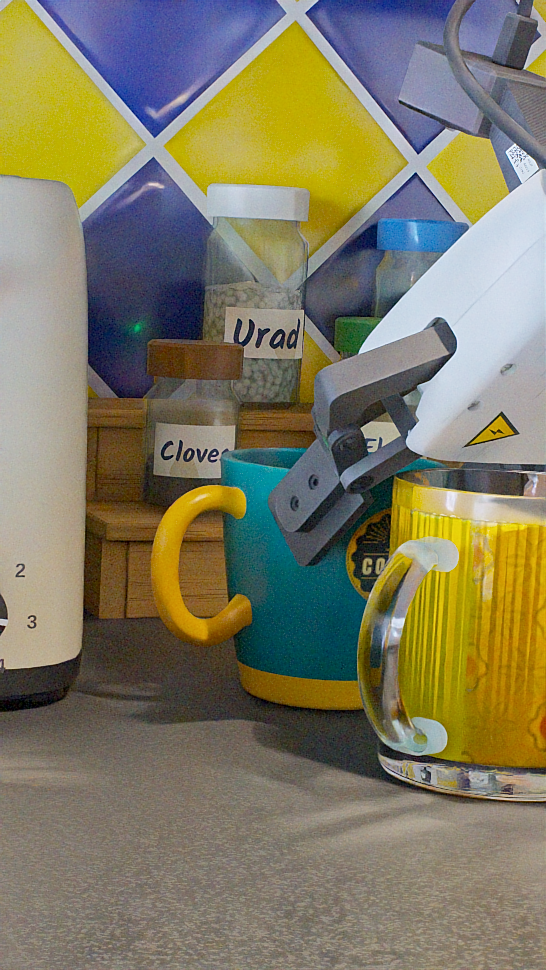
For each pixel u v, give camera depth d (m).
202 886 0.541
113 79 1.015
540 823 0.618
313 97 1.052
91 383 1.033
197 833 0.589
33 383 0.711
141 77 1.020
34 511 0.716
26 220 0.708
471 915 0.529
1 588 0.713
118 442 0.966
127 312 1.033
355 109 1.061
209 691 0.775
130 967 0.478
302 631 0.738
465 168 1.087
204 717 0.733
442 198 1.086
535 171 0.679
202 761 0.670
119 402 0.998
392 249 1.022
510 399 0.662
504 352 0.643
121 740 0.693
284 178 1.053
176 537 0.727
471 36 1.078
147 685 0.780
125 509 0.944
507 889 0.552
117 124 1.019
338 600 0.734
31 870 0.547
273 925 0.513
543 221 0.633
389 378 0.653
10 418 0.708
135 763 0.663
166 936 0.501
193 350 0.918
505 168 0.688
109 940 0.496
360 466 0.682
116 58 1.015
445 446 0.674
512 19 0.705
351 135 1.062
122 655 0.834
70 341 0.724
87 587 0.931
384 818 0.615
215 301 0.992
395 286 1.060
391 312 0.676
